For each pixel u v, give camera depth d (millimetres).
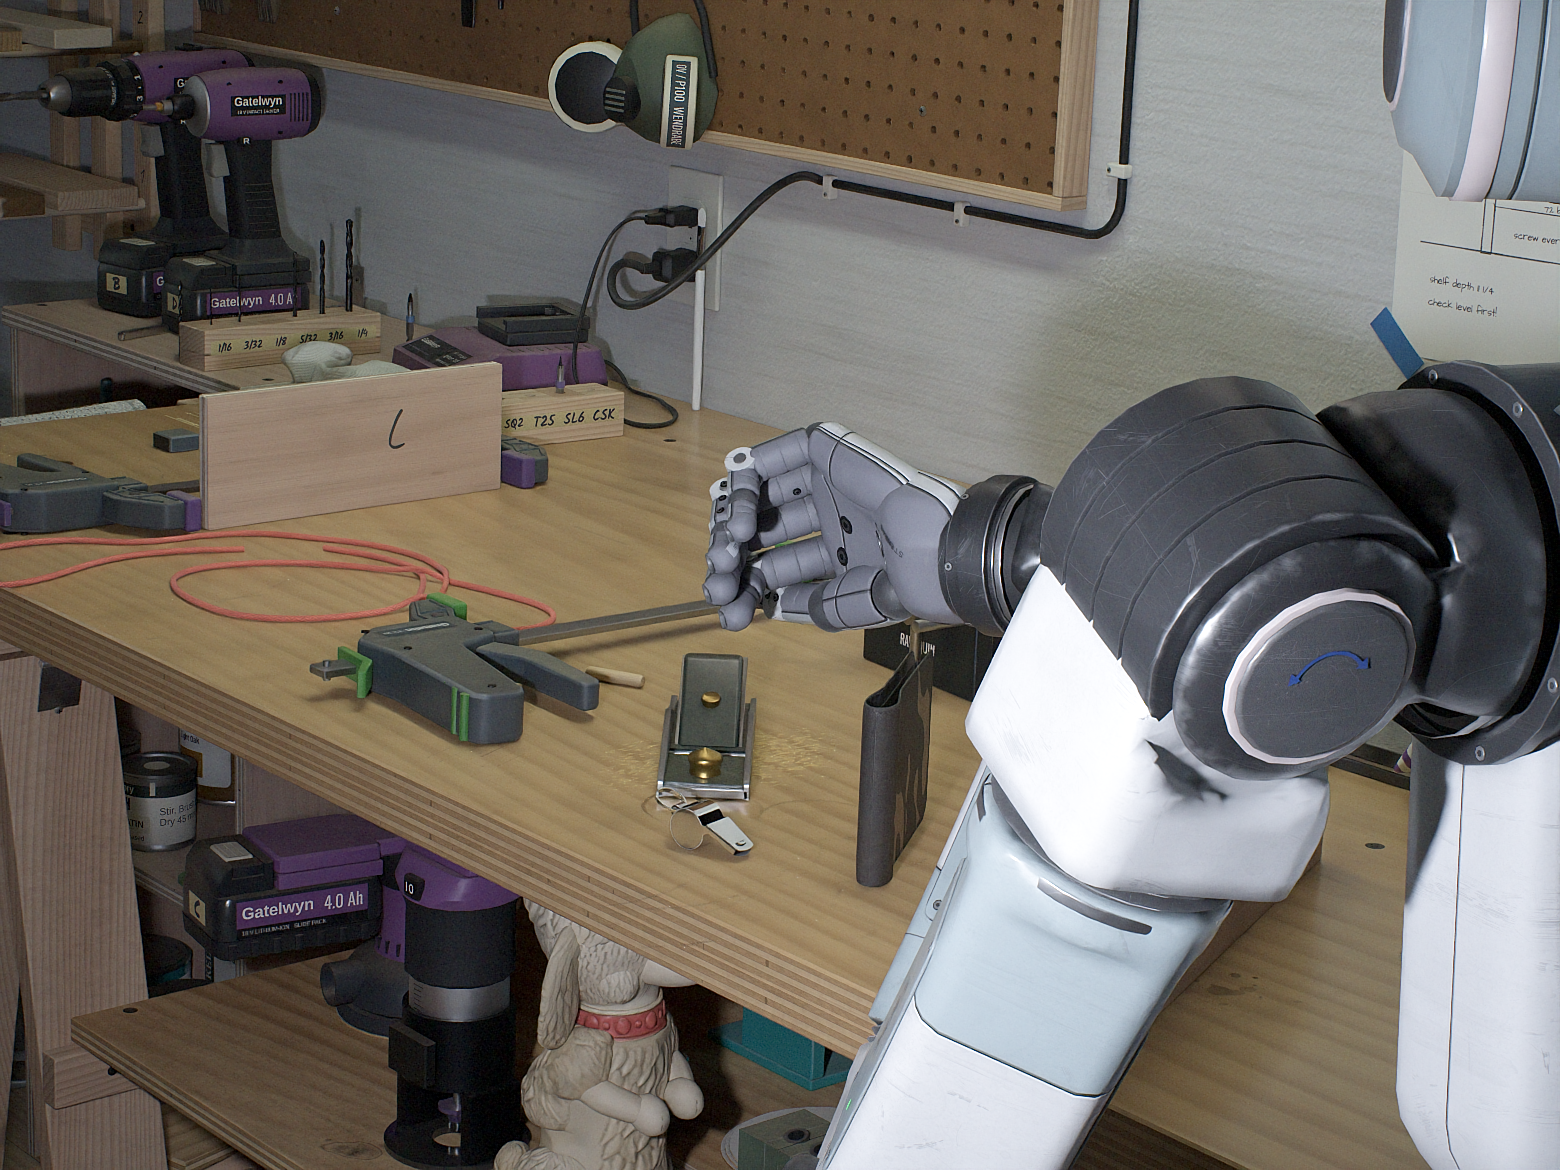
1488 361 2161
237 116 2965
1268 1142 1390
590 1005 1953
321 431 2366
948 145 2492
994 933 1059
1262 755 1000
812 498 1420
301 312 2949
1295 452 999
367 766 1847
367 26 3071
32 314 3085
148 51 3357
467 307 3051
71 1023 2306
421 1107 2143
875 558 1389
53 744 2298
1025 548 1306
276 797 2927
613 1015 1948
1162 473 1002
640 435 2678
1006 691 1053
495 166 2987
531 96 2888
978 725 1065
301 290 3034
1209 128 2321
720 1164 2113
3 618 2168
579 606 2167
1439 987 1095
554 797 1790
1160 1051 1480
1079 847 1014
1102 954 1045
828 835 1746
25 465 2416
